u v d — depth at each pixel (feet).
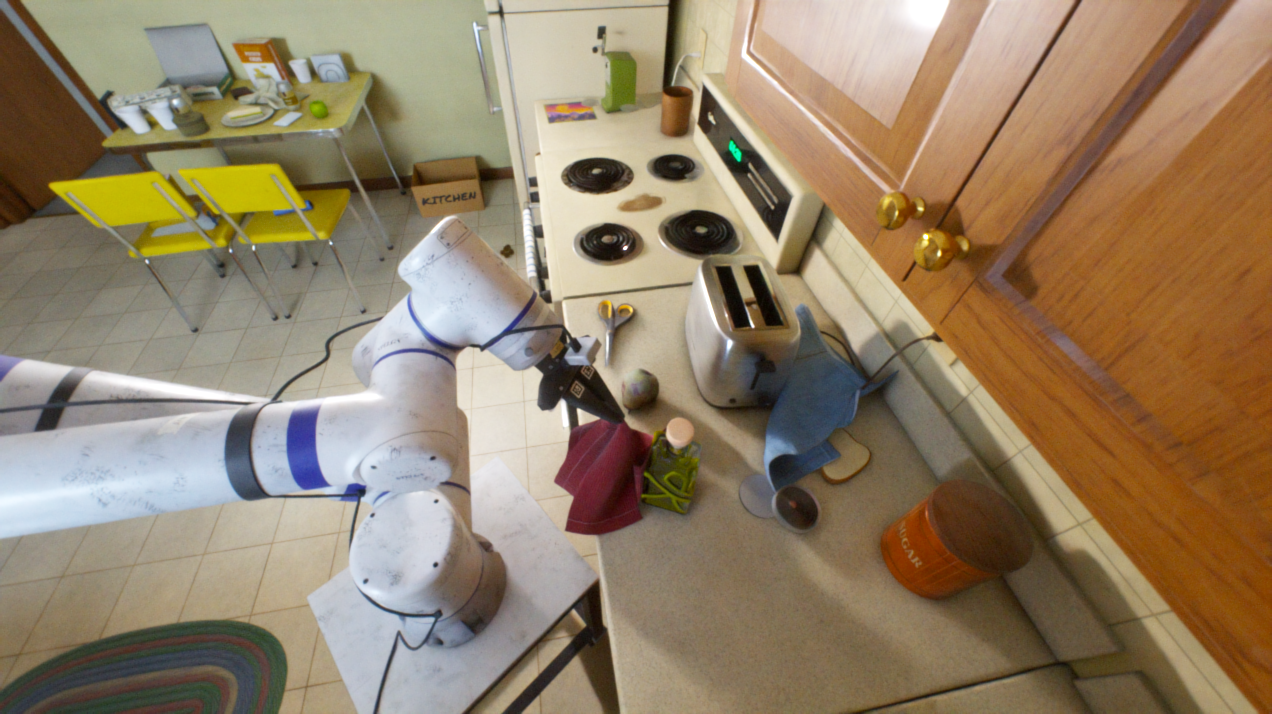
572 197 4.641
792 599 2.259
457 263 1.692
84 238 9.208
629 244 4.236
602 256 4.338
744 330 2.601
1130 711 1.810
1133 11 0.796
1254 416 0.718
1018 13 0.985
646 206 4.529
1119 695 1.843
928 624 2.186
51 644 4.630
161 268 8.577
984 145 1.102
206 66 7.963
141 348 7.269
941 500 2.048
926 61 1.240
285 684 4.425
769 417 2.867
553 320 1.937
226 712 4.270
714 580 2.317
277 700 4.332
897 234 1.418
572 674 4.491
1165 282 0.806
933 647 2.124
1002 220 1.083
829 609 2.230
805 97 1.843
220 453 1.447
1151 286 0.826
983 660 2.090
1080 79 0.889
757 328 2.610
